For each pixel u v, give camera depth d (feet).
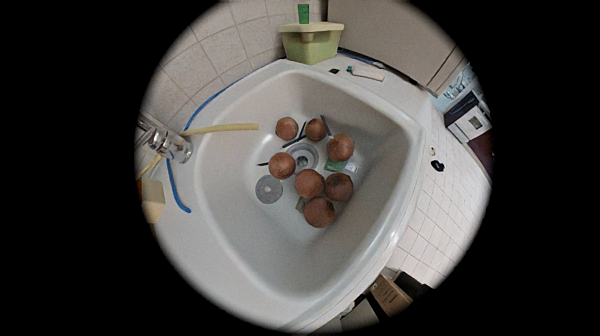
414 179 0.395
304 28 0.539
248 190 0.858
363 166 0.993
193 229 0.297
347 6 0.573
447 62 0.418
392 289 1.229
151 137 0.214
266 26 0.612
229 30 0.436
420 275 1.607
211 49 0.447
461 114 3.088
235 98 0.659
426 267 1.696
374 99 0.629
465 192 2.636
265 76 0.771
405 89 0.797
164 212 0.296
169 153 0.322
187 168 0.429
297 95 1.035
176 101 0.458
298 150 1.183
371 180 0.713
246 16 0.427
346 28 0.817
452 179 3.009
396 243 0.325
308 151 1.178
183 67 0.363
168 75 0.299
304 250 0.602
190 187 0.385
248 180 0.919
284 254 0.502
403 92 0.766
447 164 3.341
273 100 0.902
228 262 0.261
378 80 0.818
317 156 1.064
